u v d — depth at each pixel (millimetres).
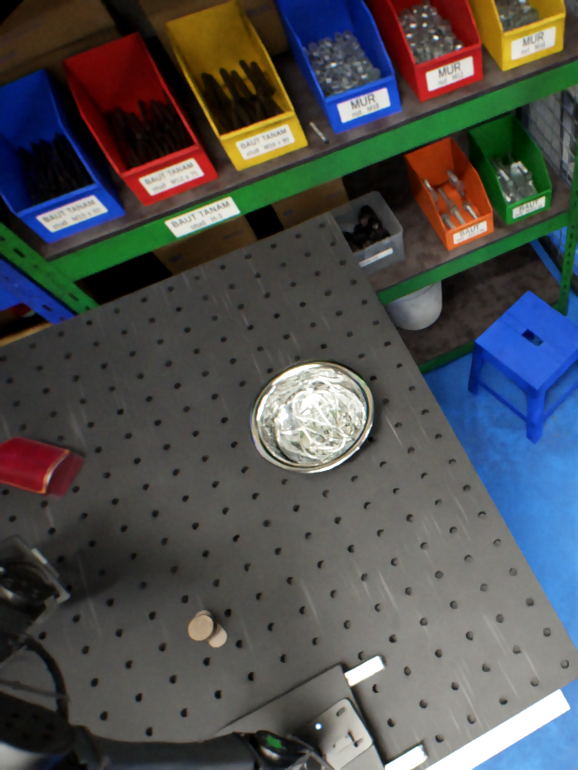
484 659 738
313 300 927
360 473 824
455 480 821
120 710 713
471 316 1802
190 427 848
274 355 891
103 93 936
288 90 1021
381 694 722
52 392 867
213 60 976
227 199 961
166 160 877
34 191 903
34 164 919
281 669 732
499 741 707
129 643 741
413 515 803
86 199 872
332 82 999
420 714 714
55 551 783
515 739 708
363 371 882
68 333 903
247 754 530
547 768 1471
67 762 366
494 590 768
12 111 890
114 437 842
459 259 1405
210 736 704
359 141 991
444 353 1760
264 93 987
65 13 835
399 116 1000
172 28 908
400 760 678
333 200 1380
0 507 804
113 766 394
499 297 1828
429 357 1750
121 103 962
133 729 706
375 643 744
